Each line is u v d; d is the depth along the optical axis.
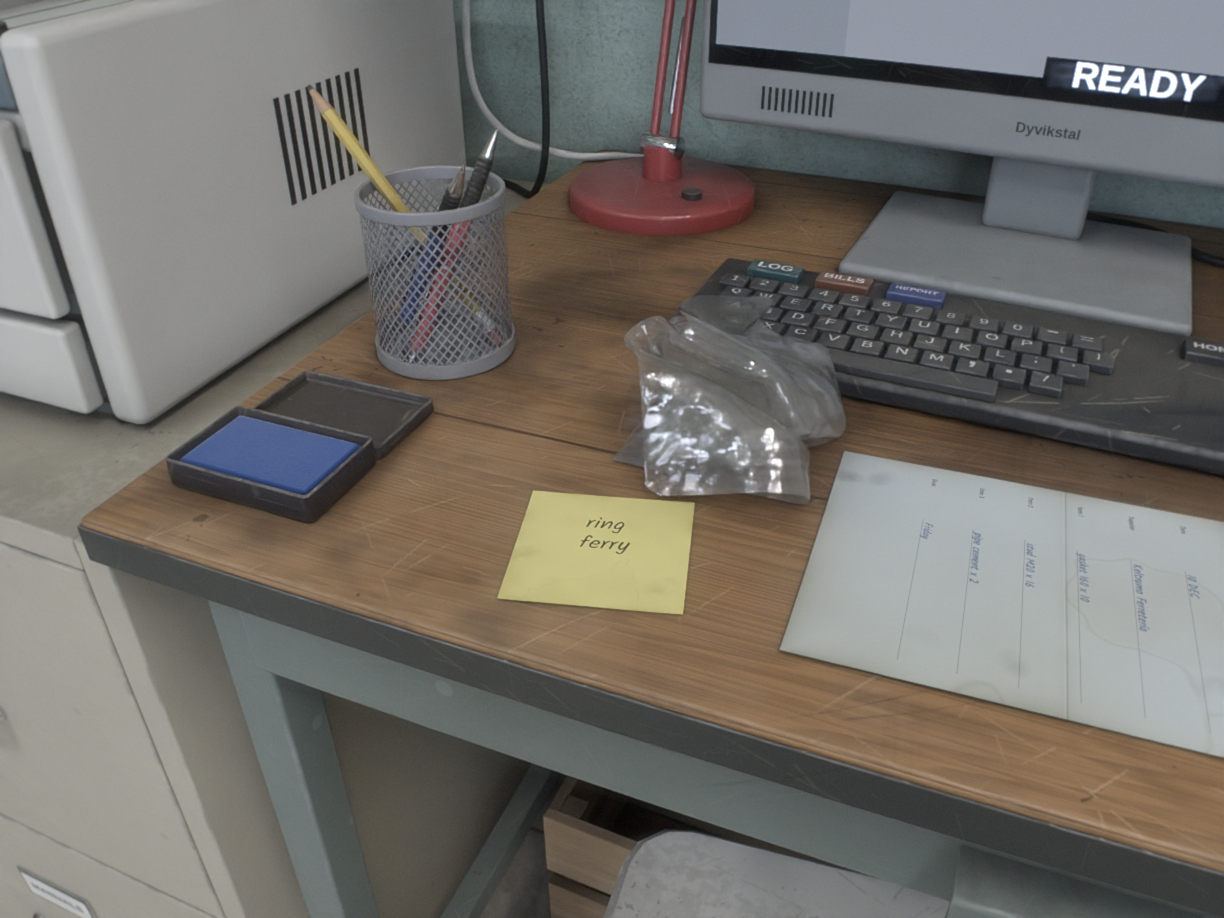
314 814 0.610
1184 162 0.602
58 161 0.493
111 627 0.536
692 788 0.428
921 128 0.664
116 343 0.550
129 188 0.532
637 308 0.636
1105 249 0.682
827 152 0.852
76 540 0.504
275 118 0.626
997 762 0.334
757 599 0.405
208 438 0.484
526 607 0.402
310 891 0.668
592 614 0.398
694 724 0.358
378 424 0.514
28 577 0.545
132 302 0.551
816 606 0.399
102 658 0.559
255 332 0.652
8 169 0.495
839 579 0.413
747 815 0.423
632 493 0.467
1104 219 0.755
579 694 0.375
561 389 0.549
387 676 0.473
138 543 0.443
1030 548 0.430
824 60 0.669
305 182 0.666
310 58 0.644
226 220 0.605
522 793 1.018
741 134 0.873
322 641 0.479
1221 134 0.585
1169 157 0.604
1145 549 0.427
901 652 0.377
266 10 0.597
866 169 0.846
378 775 0.822
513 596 0.406
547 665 0.376
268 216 0.640
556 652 0.381
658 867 0.646
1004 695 0.358
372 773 0.812
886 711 0.354
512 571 0.420
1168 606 0.397
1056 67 0.606
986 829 0.330
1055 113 0.621
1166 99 0.588
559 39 0.891
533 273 0.684
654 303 0.642
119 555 0.453
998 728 0.347
